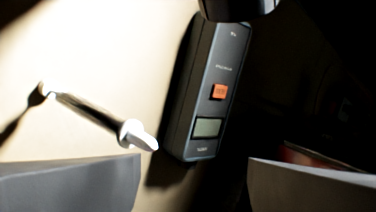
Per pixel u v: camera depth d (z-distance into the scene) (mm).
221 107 344
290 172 81
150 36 286
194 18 316
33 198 55
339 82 697
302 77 549
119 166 94
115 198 93
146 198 344
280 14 438
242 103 432
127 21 265
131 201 107
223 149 430
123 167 97
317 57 571
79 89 250
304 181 74
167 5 290
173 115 326
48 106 236
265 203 97
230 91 348
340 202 60
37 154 240
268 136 406
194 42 314
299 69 531
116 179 92
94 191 79
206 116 326
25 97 222
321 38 560
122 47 268
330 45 600
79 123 259
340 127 514
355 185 55
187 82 317
